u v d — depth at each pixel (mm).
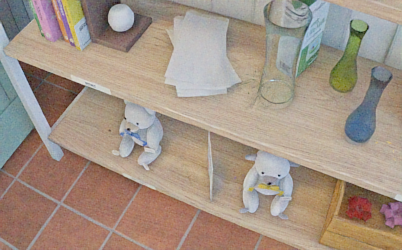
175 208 1256
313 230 1046
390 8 447
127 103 1111
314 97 834
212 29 917
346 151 749
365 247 939
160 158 1204
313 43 830
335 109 812
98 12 915
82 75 894
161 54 926
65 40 963
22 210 1257
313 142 764
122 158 1207
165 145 1232
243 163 1185
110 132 1268
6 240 1189
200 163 1190
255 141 771
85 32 931
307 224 1058
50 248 1175
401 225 1021
